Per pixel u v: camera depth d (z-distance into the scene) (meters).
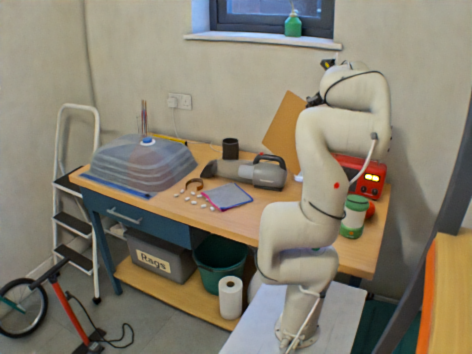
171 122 1.909
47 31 1.638
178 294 1.763
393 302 1.733
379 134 0.540
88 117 2.133
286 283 0.673
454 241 0.405
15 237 1.772
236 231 1.162
